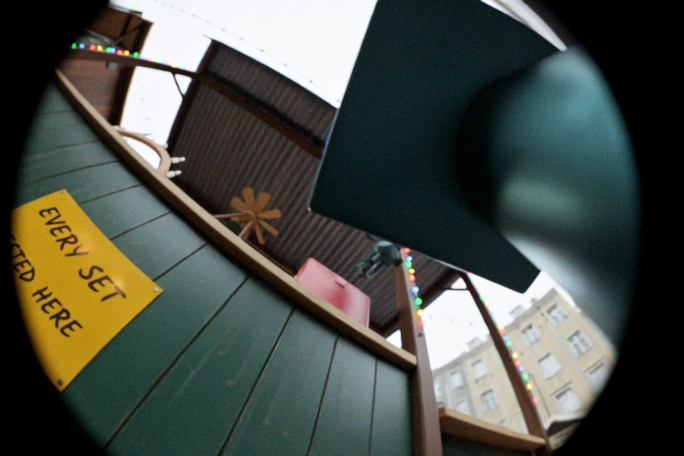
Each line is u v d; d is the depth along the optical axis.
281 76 1.514
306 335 0.387
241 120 1.865
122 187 0.351
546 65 0.071
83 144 0.332
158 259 0.309
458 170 0.191
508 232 0.131
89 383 0.131
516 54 0.132
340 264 2.205
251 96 1.660
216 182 2.138
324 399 0.301
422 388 0.399
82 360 0.141
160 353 0.216
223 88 1.660
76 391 0.114
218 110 1.865
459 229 0.214
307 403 0.281
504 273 0.219
